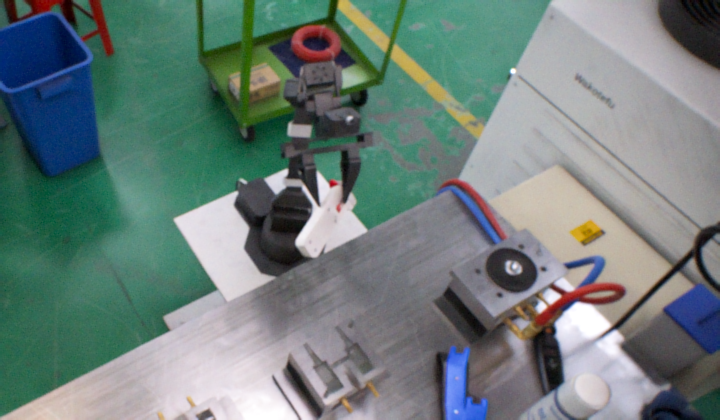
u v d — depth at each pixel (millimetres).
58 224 2362
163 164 2536
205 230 1600
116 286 2223
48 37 2321
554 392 1047
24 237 2327
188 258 2295
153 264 2277
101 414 1159
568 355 1247
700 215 1369
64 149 2396
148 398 1178
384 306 1297
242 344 1243
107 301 2190
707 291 1229
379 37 3002
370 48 2958
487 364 1232
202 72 2838
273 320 1273
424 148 2620
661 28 1421
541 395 1200
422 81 2842
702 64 1357
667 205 1427
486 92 2814
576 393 982
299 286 1318
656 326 1245
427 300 1308
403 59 2920
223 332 1256
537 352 1235
